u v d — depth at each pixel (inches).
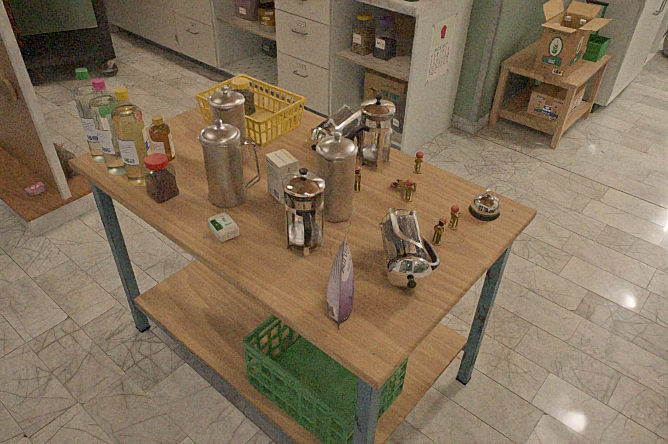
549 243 102.59
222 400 74.59
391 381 67.80
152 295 79.26
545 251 100.75
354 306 47.03
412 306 47.18
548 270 96.78
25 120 96.02
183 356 80.21
